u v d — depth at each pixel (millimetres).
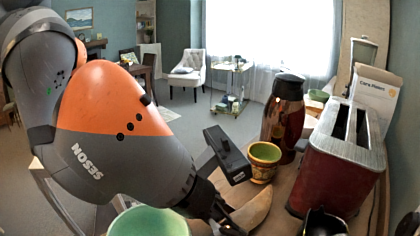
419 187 188
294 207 357
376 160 240
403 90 468
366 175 233
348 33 937
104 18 3509
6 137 1868
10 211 818
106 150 156
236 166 211
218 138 279
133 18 4058
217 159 252
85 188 149
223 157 232
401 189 275
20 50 135
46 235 821
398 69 567
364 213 322
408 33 411
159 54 4771
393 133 501
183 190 224
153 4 4426
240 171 211
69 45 208
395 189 313
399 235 136
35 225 850
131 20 4039
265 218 369
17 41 132
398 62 573
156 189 199
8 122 2192
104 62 179
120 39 4007
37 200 1094
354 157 257
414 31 341
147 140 189
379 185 395
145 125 191
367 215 313
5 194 951
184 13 3795
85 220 1094
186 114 2961
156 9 4426
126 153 169
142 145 183
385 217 251
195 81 3202
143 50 4375
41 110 170
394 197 297
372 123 370
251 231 340
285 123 483
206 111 3076
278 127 495
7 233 599
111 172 162
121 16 3806
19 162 1465
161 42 4659
